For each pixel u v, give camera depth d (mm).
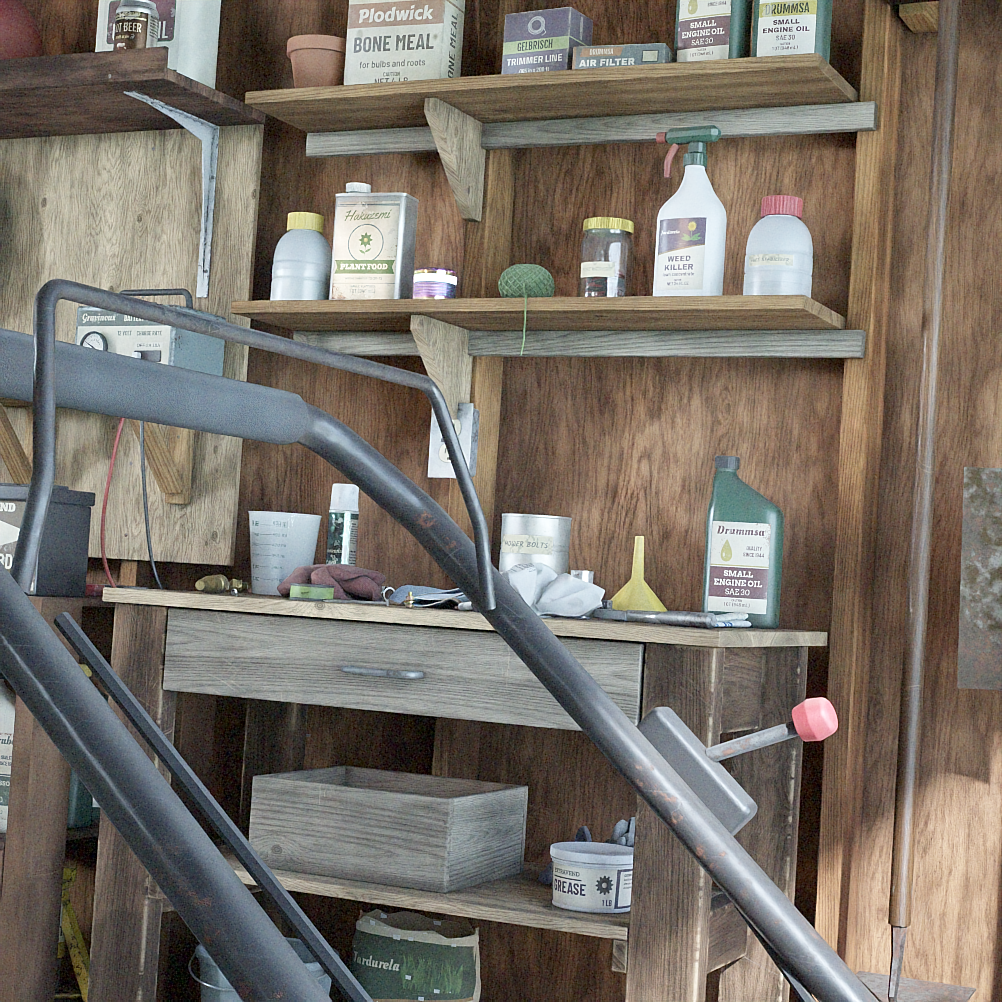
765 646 2358
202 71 2962
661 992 2212
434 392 971
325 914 3027
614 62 2639
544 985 2854
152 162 3150
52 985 2644
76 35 3368
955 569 2627
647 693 2245
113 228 3177
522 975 2871
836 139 2743
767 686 2540
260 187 3175
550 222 2935
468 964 2592
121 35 2883
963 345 2643
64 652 622
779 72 2501
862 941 2649
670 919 2214
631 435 2852
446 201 3018
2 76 2942
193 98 2918
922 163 2686
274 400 963
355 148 2971
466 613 2341
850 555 2604
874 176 2625
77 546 2747
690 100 2671
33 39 3135
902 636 2653
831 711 948
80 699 610
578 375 2897
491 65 2899
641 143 2877
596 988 2817
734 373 2787
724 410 2790
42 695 610
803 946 914
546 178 2943
